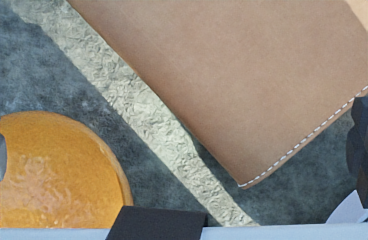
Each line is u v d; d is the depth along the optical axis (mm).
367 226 72
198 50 227
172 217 73
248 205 268
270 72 230
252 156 239
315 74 231
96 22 226
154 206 267
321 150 263
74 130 212
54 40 247
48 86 252
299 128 237
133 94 253
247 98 233
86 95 253
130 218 72
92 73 251
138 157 261
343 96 234
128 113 256
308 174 265
